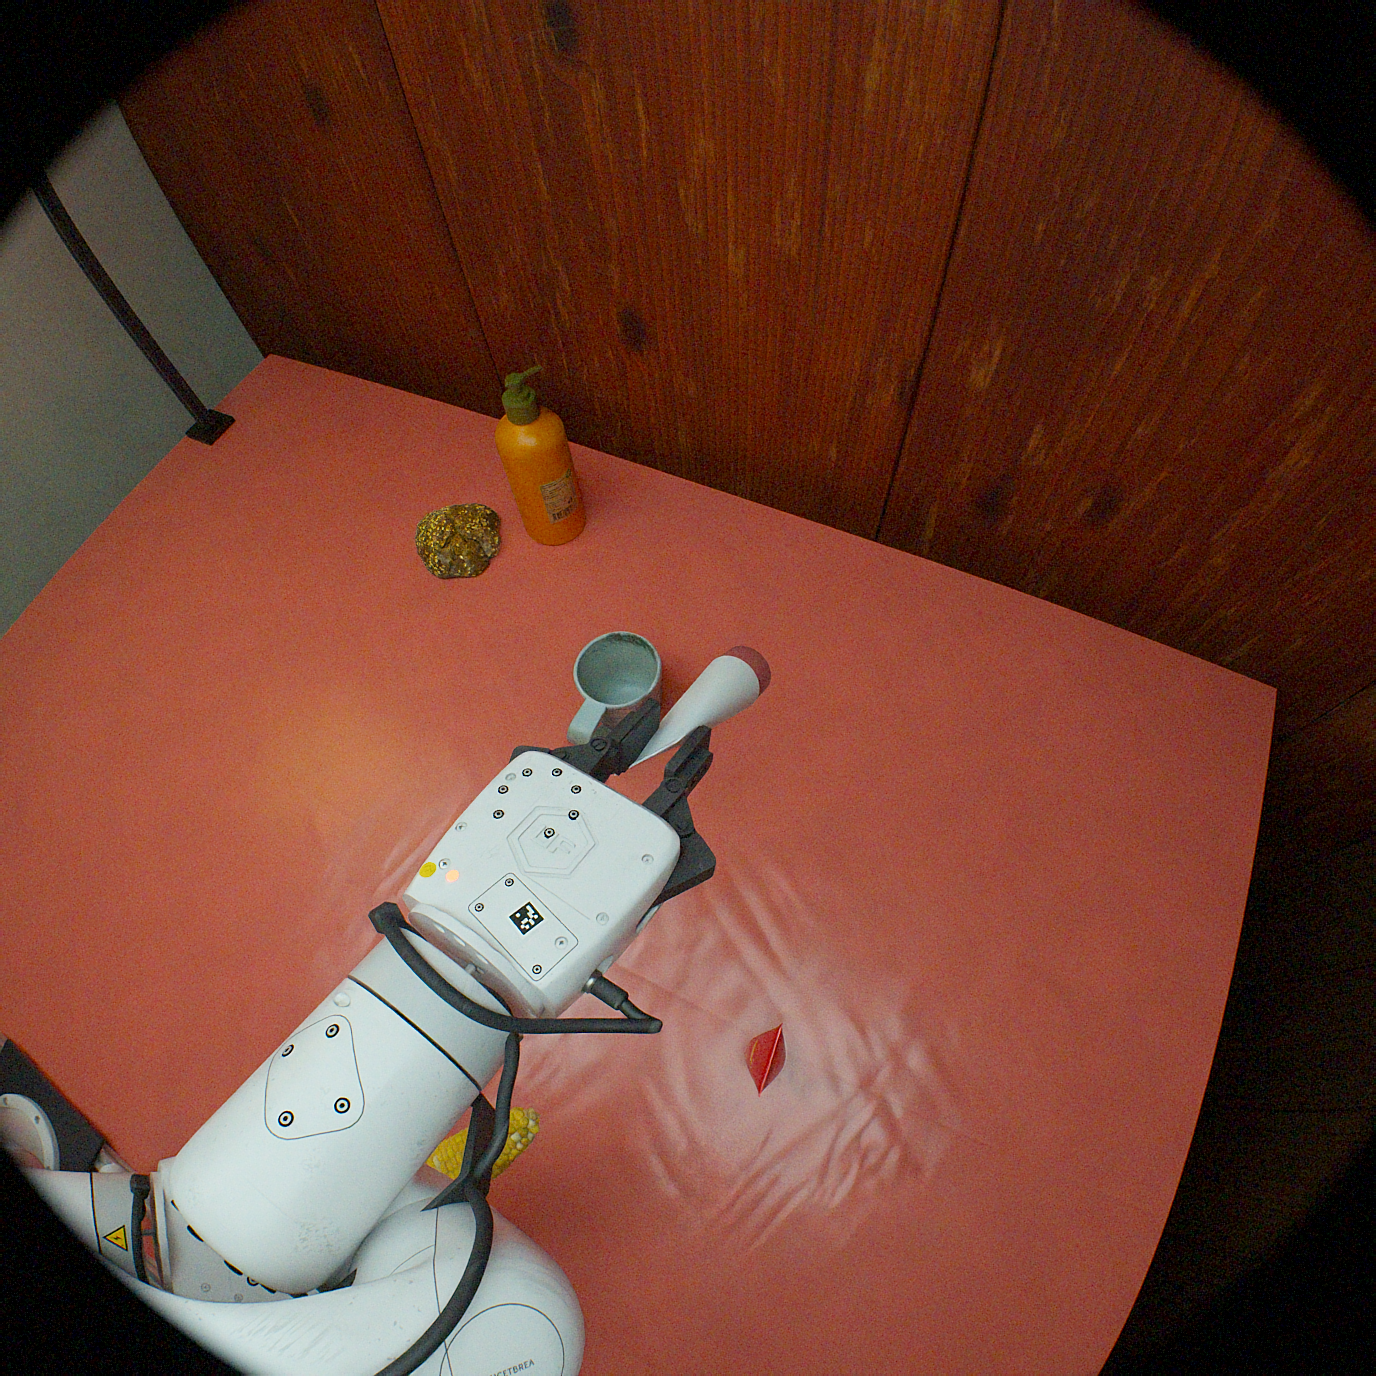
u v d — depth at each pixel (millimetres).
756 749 775
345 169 821
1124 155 467
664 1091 629
